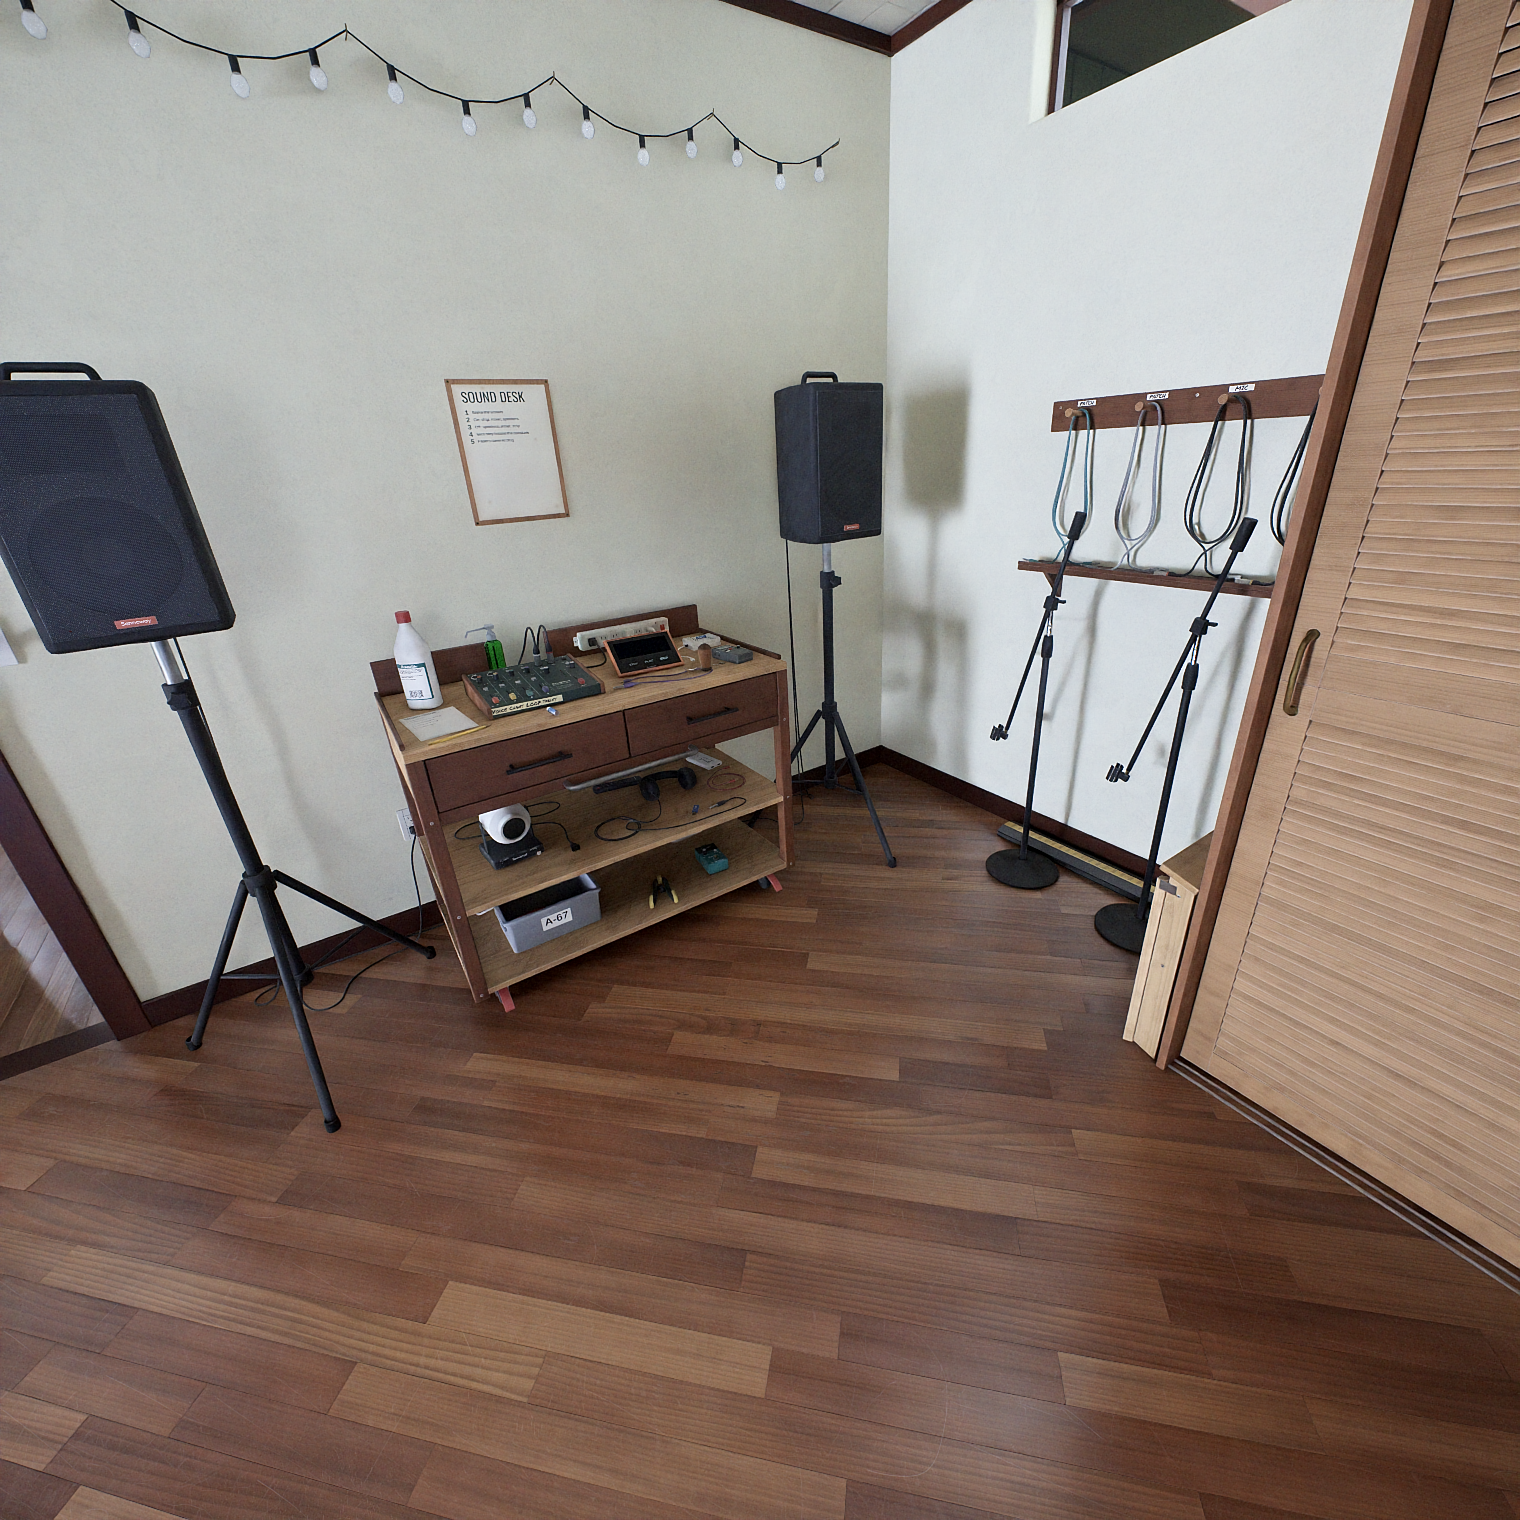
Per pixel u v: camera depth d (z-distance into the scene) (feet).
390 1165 5.123
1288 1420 3.521
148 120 4.829
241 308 5.401
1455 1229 4.308
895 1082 5.560
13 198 4.603
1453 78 3.069
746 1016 6.306
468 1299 4.259
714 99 6.838
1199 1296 4.058
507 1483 3.467
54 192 4.694
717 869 7.693
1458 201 3.173
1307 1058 4.809
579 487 7.278
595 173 6.465
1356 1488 3.277
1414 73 3.020
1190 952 5.046
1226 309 5.774
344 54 5.277
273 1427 3.721
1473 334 3.238
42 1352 4.101
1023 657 8.427
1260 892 4.751
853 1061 5.775
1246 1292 4.062
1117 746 7.700
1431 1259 4.161
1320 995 4.604
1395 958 4.186
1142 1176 4.739
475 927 7.039
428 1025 6.414
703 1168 4.973
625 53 6.299
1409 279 3.358
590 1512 3.354
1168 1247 4.314
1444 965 3.991
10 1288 4.447
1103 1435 3.512
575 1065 5.895
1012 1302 4.086
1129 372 6.543
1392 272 3.400
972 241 7.509
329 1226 4.723
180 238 5.097
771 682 6.915
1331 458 3.752
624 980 6.834
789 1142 5.125
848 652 10.162
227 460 5.636
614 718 6.059
